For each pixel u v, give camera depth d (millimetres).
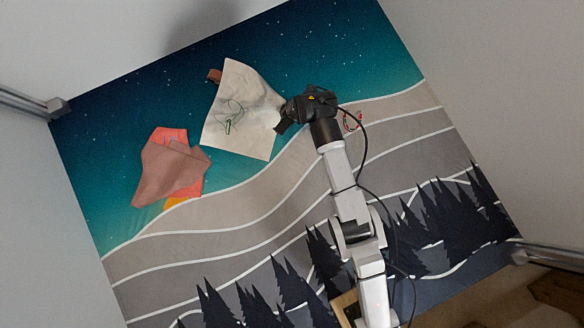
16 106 708
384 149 807
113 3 611
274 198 783
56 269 613
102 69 773
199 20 776
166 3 675
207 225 771
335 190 512
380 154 805
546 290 1452
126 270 751
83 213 773
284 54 849
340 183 511
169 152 779
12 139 667
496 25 564
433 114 824
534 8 488
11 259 532
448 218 779
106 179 787
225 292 745
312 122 537
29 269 556
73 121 812
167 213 775
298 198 784
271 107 731
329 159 518
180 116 817
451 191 790
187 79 834
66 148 800
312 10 871
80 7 585
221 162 797
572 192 580
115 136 806
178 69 839
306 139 809
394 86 836
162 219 772
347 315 725
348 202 503
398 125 818
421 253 764
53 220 668
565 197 599
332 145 509
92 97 823
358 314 677
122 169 792
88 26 634
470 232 774
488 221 778
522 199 710
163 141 784
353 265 517
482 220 779
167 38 782
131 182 787
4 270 511
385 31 863
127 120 814
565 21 456
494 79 625
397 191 789
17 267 536
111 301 719
